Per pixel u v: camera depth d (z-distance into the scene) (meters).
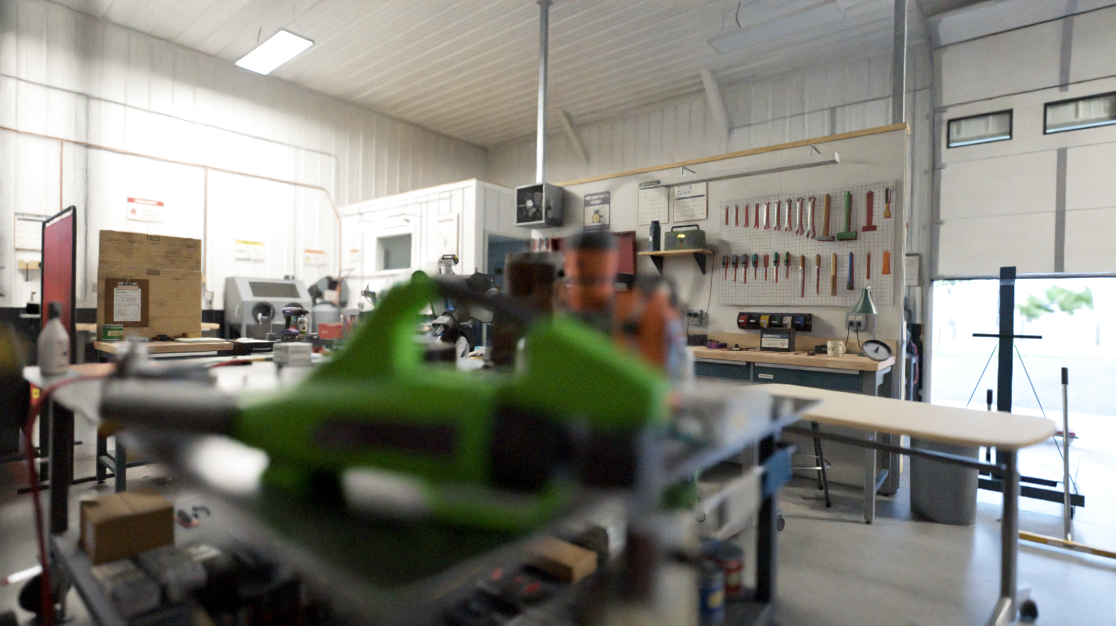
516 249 10.033
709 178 3.832
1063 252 5.240
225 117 6.959
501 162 10.301
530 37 6.211
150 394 0.876
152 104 6.353
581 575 1.722
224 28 6.139
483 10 5.634
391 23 5.926
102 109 5.995
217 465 0.851
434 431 0.660
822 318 3.721
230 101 7.000
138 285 3.547
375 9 5.686
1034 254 5.375
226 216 6.990
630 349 1.075
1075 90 5.196
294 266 7.667
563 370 0.637
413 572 0.520
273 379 1.831
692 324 4.338
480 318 3.097
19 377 1.662
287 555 0.561
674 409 1.062
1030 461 4.318
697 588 0.853
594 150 8.927
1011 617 1.858
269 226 7.393
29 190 5.563
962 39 5.448
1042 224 5.340
